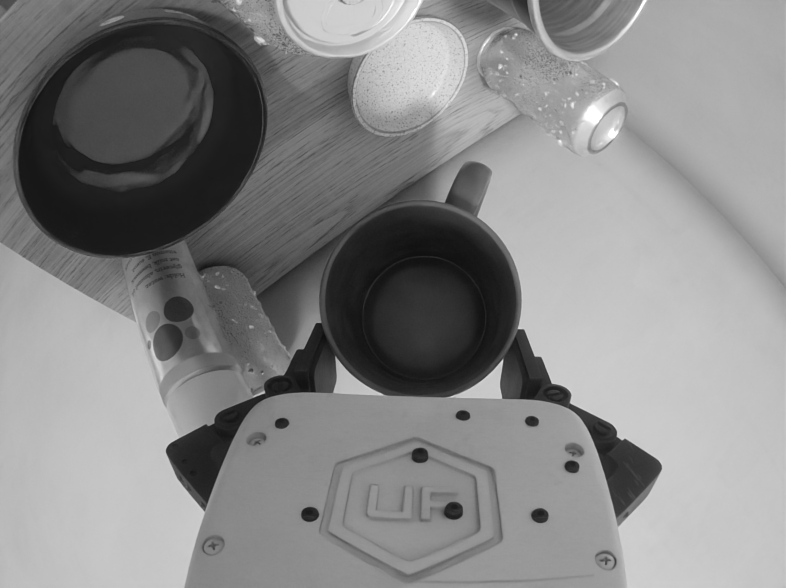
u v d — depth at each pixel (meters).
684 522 0.253
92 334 0.455
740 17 0.184
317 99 0.279
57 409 0.428
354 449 0.103
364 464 0.099
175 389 0.205
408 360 0.263
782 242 0.274
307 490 0.091
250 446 0.104
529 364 0.159
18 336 0.502
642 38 0.292
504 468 0.097
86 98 0.170
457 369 0.261
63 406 0.427
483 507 0.086
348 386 0.362
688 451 0.275
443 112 0.359
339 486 0.092
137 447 0.382
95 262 0.260
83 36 0.117
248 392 0.223
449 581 0.069
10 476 0.409
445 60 0.302
